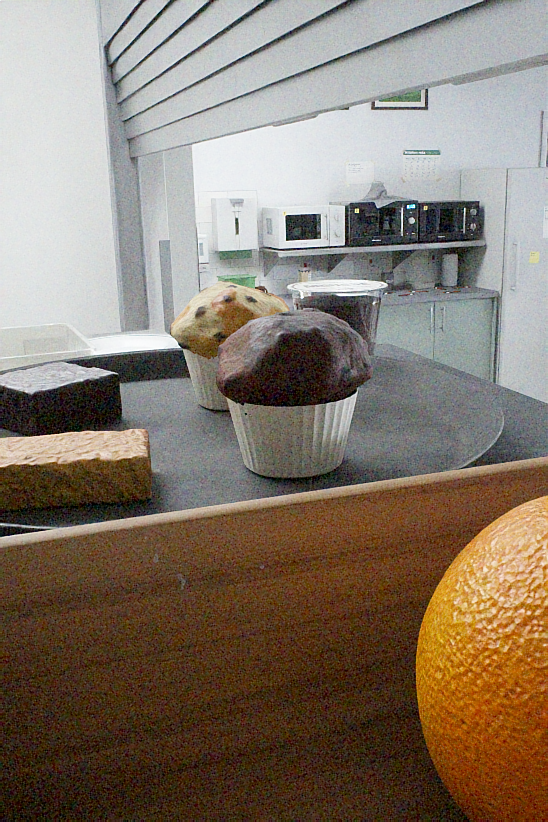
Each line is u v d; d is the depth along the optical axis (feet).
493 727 0.453
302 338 1.170
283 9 3.483
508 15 2.125
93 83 7.750
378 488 0.685
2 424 1.542
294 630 0.676
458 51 2.363
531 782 0.440
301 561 0.668
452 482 0.701
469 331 18.648
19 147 7.682
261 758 0.645
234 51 4.205
